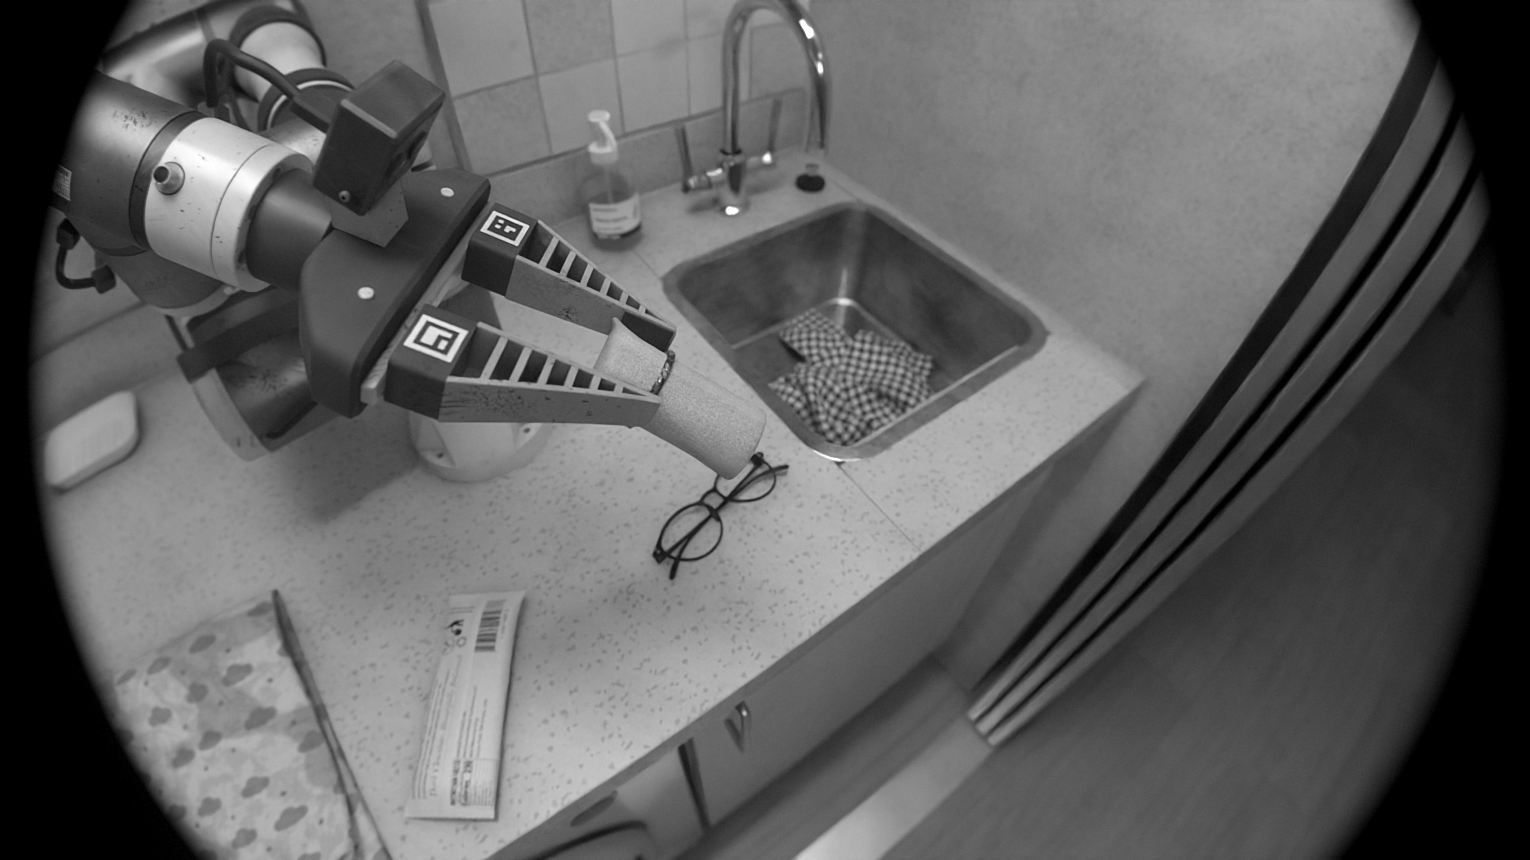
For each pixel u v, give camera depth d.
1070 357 0.715
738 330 0.931
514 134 0.749
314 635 0.465
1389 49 0.392
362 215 0.229
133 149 0.209
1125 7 0.552
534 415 0.266
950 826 1.148
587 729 0.435
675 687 0.459
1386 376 2.059
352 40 0.590
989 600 1.129
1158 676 1.350
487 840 0.382
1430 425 1.902
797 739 0.985
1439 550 1.562
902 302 0.930
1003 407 0.659
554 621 0.488
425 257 0.257
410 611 0.486
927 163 0.837
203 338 0.395
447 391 0.238
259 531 0.523
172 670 0.406
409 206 0.270
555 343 0.698
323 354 0.214
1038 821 1.153
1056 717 1.291
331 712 0.428
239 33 0.385
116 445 0.561
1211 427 0.611
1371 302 0.446
